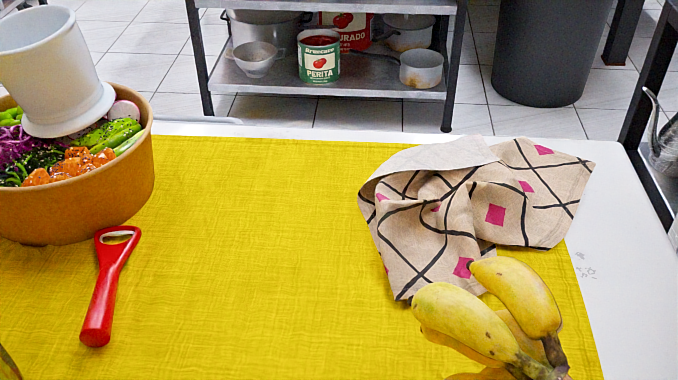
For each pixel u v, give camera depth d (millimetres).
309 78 2224
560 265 533
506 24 2326
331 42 2221
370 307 497
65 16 563
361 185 621
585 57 2299
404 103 2458
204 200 604
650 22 3057
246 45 2312
